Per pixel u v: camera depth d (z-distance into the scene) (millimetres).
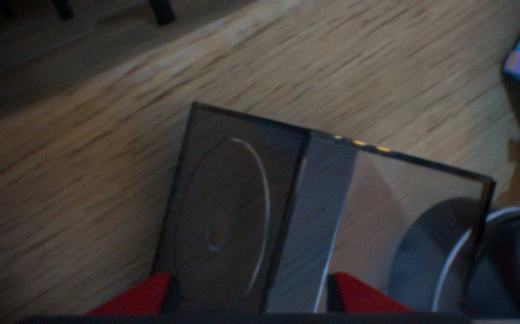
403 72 308
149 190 255
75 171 239
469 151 340
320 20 279
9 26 582
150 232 259
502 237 301
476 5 323
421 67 313
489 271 302
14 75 365
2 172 226
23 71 367
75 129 236
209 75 258
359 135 302
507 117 350
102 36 385
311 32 278
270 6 266
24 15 623
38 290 241
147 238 258
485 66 334
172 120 254
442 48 317
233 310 74
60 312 246
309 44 279
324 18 280
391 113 309
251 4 264
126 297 165
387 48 300
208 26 255
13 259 234
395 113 310
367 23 292
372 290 173
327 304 184
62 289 245
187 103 256
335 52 286
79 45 383
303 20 275
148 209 256
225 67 261
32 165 231
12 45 471
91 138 240
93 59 334
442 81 321
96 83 237
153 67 246
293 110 281
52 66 352
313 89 284
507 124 351
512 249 307
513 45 341
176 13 374
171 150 256
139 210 254
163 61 248
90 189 243
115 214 250
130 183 251
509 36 339
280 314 78
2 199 228
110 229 250
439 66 318
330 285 179
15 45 466
